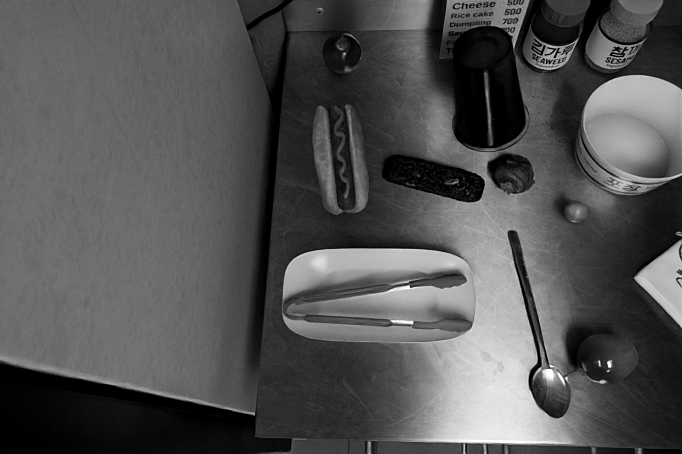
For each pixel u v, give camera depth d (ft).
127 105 1.406
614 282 2.216
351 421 2.078
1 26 0.944
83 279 1.204
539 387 2.080
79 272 1.189
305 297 2.133
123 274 1.389
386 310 2.199
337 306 2.215
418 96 2.583
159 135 1.606
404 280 2.239
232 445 2.392
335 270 2.266
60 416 1.121
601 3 2.525
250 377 2.709
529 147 2.456
